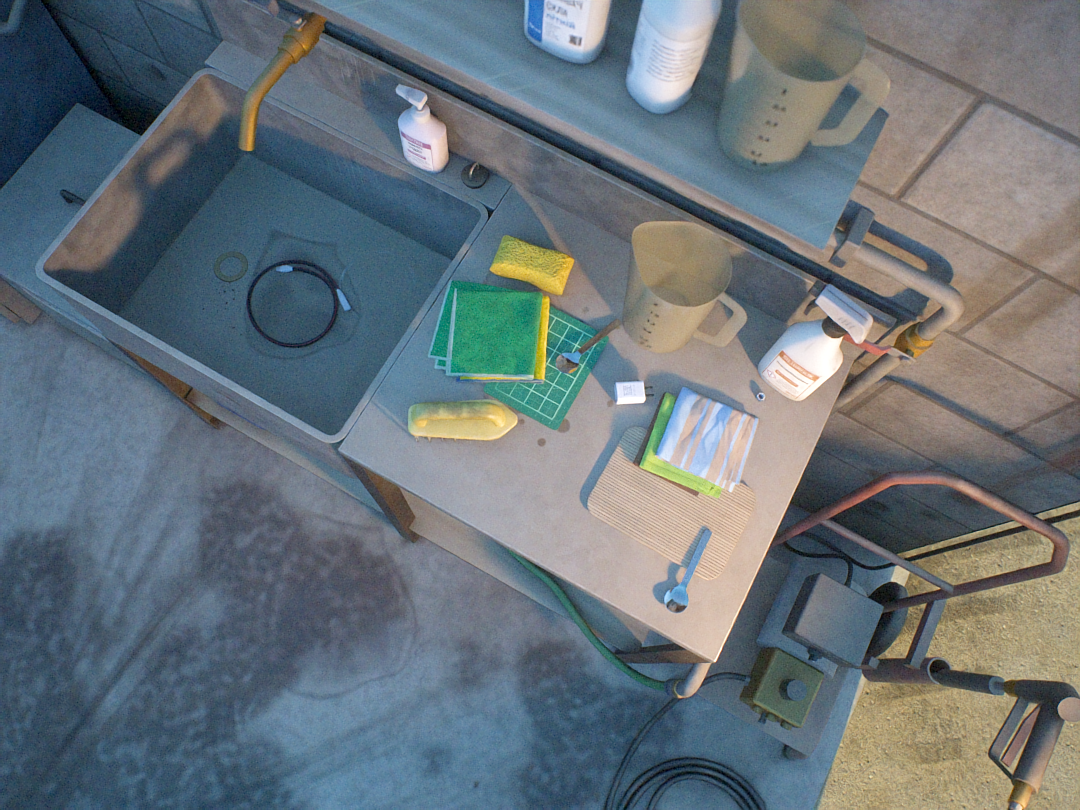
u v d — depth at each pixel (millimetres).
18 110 1798
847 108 897
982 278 1046
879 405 1461
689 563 1190
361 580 2009
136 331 1269
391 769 1883
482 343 1270
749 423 1262
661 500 1220
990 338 1143
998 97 812
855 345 1271
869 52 842
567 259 1288
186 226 1598
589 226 1359
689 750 1924
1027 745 1112
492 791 1878
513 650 1975
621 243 1352
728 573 1196
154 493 2051
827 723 1955
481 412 1166
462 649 1971
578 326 1300
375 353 1538
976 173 906
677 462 1225
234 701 1912
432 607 1998
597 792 1887
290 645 1955
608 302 1318
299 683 1931
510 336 1273
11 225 1773
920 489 1664
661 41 784
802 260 1212
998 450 1385
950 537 1797
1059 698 1123
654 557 1198
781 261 1197
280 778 1866
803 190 862
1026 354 1132
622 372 1283
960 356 1213
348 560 2023
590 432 1251
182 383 1898
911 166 946
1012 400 1240
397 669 1950
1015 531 1352
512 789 1881
